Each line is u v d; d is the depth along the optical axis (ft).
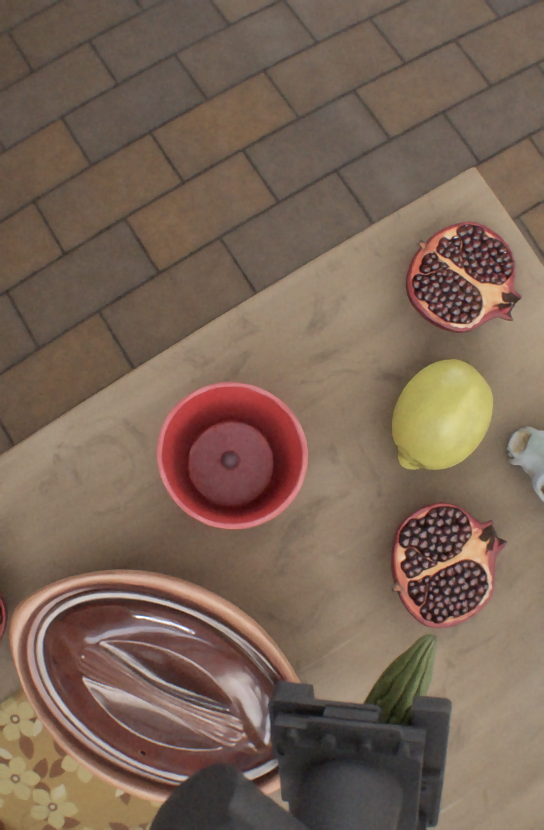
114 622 2.110
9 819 2.333
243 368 2.524
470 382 2.327
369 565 2.472
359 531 2.482
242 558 2.460
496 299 2.422
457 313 2.409
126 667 2.056
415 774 1.480
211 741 2.066
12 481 2.460
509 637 2.461
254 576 2.456
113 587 2.199
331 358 2.538
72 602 2.175
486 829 2.387
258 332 2.539
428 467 2.381
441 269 2.426
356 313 2.557
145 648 2.087
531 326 2.575
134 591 2.187
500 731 2.426
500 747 2.420
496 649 2.456
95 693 2.066
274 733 1.538
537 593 2.480
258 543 2.467
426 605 2.311
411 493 2.501
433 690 2.435
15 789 2.346
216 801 1.226
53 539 2.445
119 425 2.491
